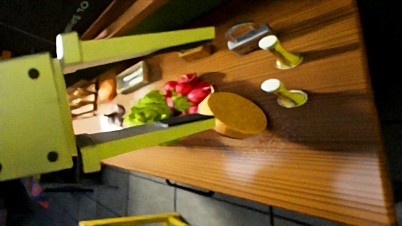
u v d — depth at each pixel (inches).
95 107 26.39
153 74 17.33
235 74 11.16
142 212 48.63
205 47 12.25
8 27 17.02
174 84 14.11
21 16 15.27
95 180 71.99
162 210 43.40
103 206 64.51
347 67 7.54
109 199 62.12
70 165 3.54
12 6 14.23
